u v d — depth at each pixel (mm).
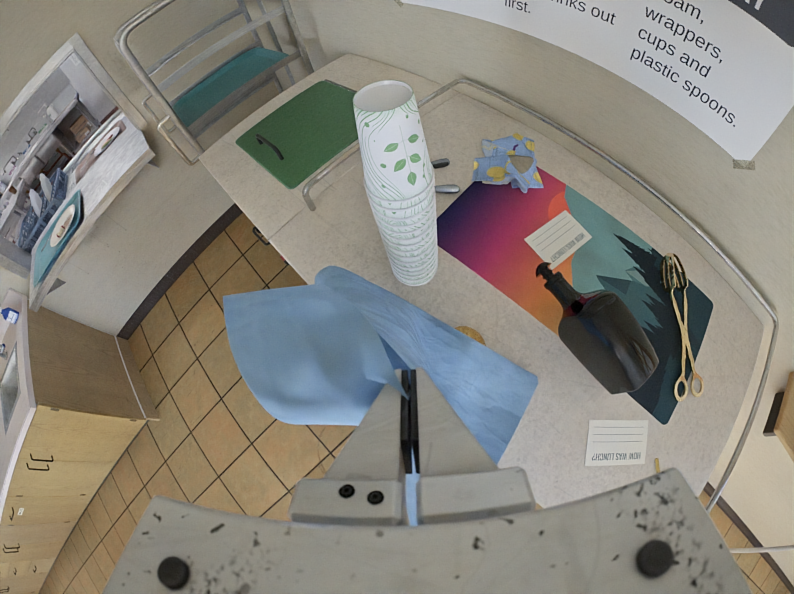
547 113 578
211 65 1113
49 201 1038
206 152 760
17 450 586
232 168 709
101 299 1386
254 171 690
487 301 510
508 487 55
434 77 730
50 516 856
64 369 968
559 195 566
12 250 770
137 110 973
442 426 79
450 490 57
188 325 1677
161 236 1543
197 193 1576
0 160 1821
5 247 718
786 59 114
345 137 675
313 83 811
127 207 1248
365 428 80
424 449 72
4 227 1440
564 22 373
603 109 465
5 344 781
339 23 761
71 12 393
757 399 314
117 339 1590
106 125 1331
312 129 704
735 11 134
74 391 958
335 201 619
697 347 425
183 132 768
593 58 393
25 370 699
